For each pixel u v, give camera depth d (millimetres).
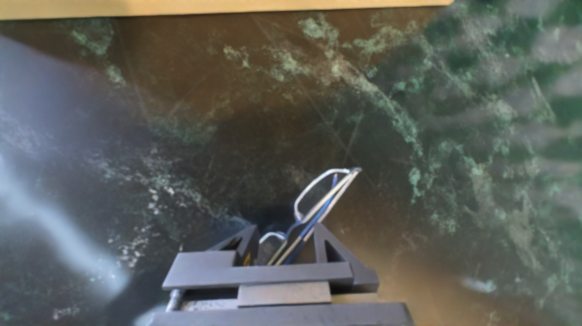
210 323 76
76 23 139
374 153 190
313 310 78
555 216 246
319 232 138
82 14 136
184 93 153
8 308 126
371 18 194
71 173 135
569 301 247
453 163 212
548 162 246
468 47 222
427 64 208
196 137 154
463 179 214
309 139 175
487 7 230
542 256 239
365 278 110
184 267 96
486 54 228
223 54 161
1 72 128
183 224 150
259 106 166
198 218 153
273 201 166
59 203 133
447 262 206
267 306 84
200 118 155
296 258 169
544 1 254
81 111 138
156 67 149
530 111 242
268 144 167
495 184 225
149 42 149
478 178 219
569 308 247
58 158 134
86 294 135
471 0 225
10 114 129
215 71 159
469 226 214
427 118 206
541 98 247
